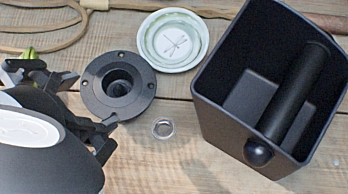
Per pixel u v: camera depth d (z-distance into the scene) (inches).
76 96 24.63
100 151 17.51
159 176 22.98
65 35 26.02
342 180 22.66
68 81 19.87
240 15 19.04
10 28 25.69
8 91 14.67
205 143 23.54
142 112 24.22
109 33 25.99
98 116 22.52
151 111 24.23
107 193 22.73
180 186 22.77
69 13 26.54
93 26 26.18
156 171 23.07
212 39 25.70
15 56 25.62
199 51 24.79
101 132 18.62
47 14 26.56
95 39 25.87
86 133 18.06
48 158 8.54
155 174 23.02
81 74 25.11
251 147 18.16
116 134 23.82
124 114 22.50
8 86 17.07
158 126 23.69
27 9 26.73
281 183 22.70
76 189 8.57
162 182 22.87
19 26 25.80
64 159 8.79
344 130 23.60
